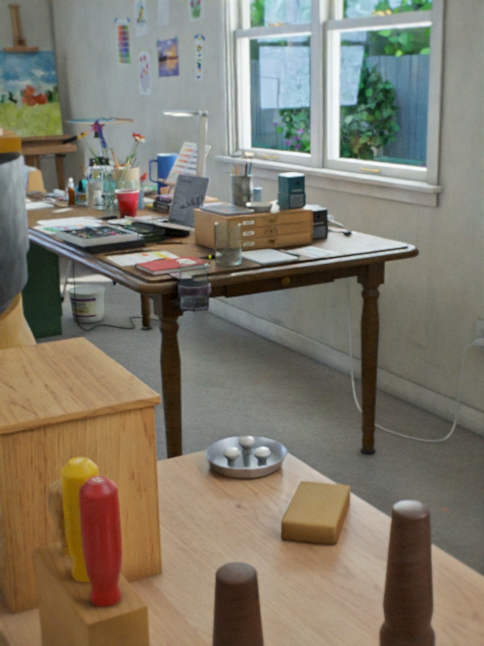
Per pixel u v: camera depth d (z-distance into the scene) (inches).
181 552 40.33
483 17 124.32
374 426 129.27
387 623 26.96
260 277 109.44
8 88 258.20
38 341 189.34
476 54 126.43
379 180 146.22
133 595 28.98
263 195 181.67
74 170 275.72
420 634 26.66
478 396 136.13
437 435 136.64
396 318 150.46
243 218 118.00
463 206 133.01
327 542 40.57
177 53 205.13
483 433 135.77
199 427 141.71
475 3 125.21
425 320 144.15
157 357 176.98
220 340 187.25
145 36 218.49
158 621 35.30
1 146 55.00
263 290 114.32
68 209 160.01
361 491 119.10
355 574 38.28
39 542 35.75
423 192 139.43
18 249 55.24
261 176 180.34
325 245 122.60
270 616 35.47
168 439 113.68
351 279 159.86
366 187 151.55
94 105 253.74
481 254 131.25
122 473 36.74
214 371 167.99
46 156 266.08
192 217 133.52
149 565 38.28
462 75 129.34
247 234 118.54
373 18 146.45
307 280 117.23
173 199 137.73
